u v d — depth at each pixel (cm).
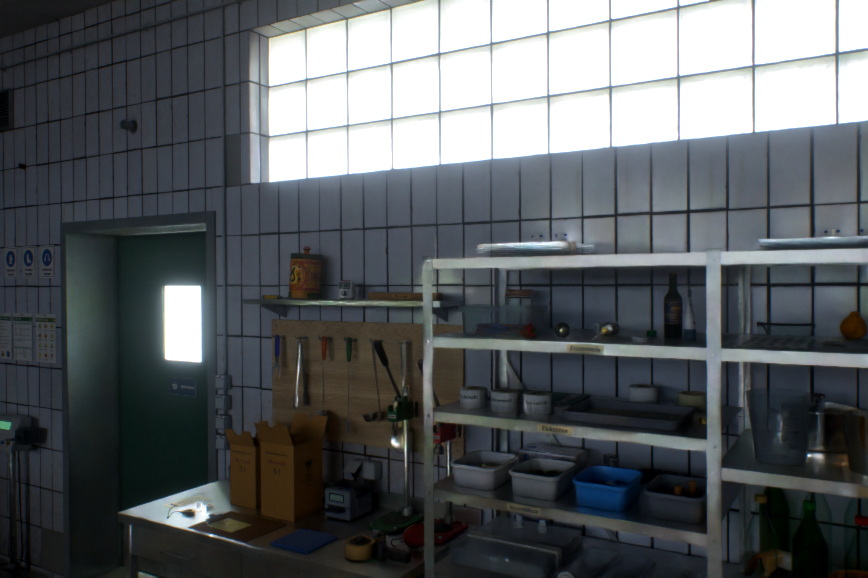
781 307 230.9
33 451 449.4
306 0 331.3
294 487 288.8
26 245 451.2
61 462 434.3
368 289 315.0
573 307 266.8
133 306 448.8
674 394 248.4
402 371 298.3
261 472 297.3
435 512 294.7
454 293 292.9
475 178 287.3
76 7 412.2
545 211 272.1
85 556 437.9
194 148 371.1
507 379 281.1
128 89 397.8
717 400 186.4
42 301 442.6
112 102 405.5
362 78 331.6
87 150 417.6
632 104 267.7
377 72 327.2
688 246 245.7
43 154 440.3
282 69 356.7
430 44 312.5
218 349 363.6
